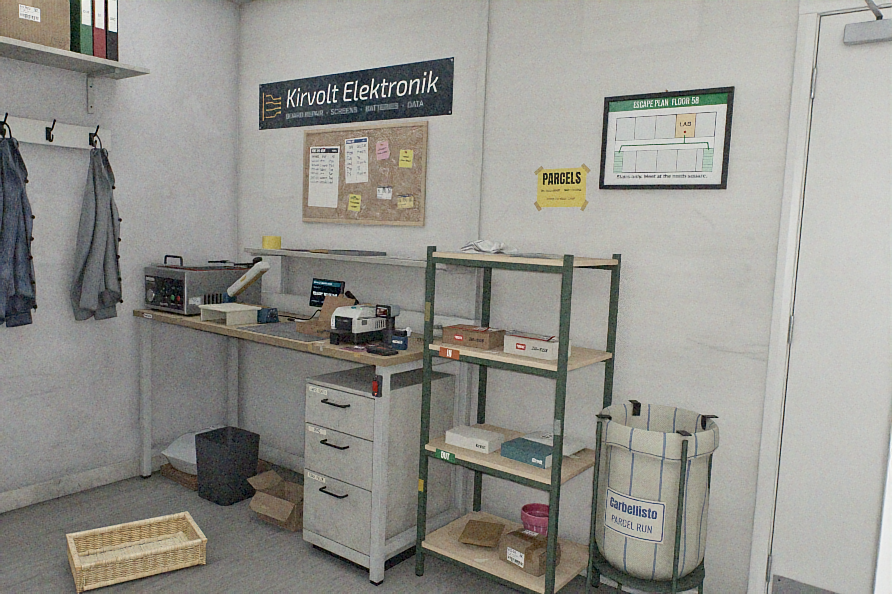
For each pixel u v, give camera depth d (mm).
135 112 3378
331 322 2759
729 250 2317
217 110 3737
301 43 3501
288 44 3559
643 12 2445
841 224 2118
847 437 2142
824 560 2201
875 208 2063
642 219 2491
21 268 2877
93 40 2935
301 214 3575
